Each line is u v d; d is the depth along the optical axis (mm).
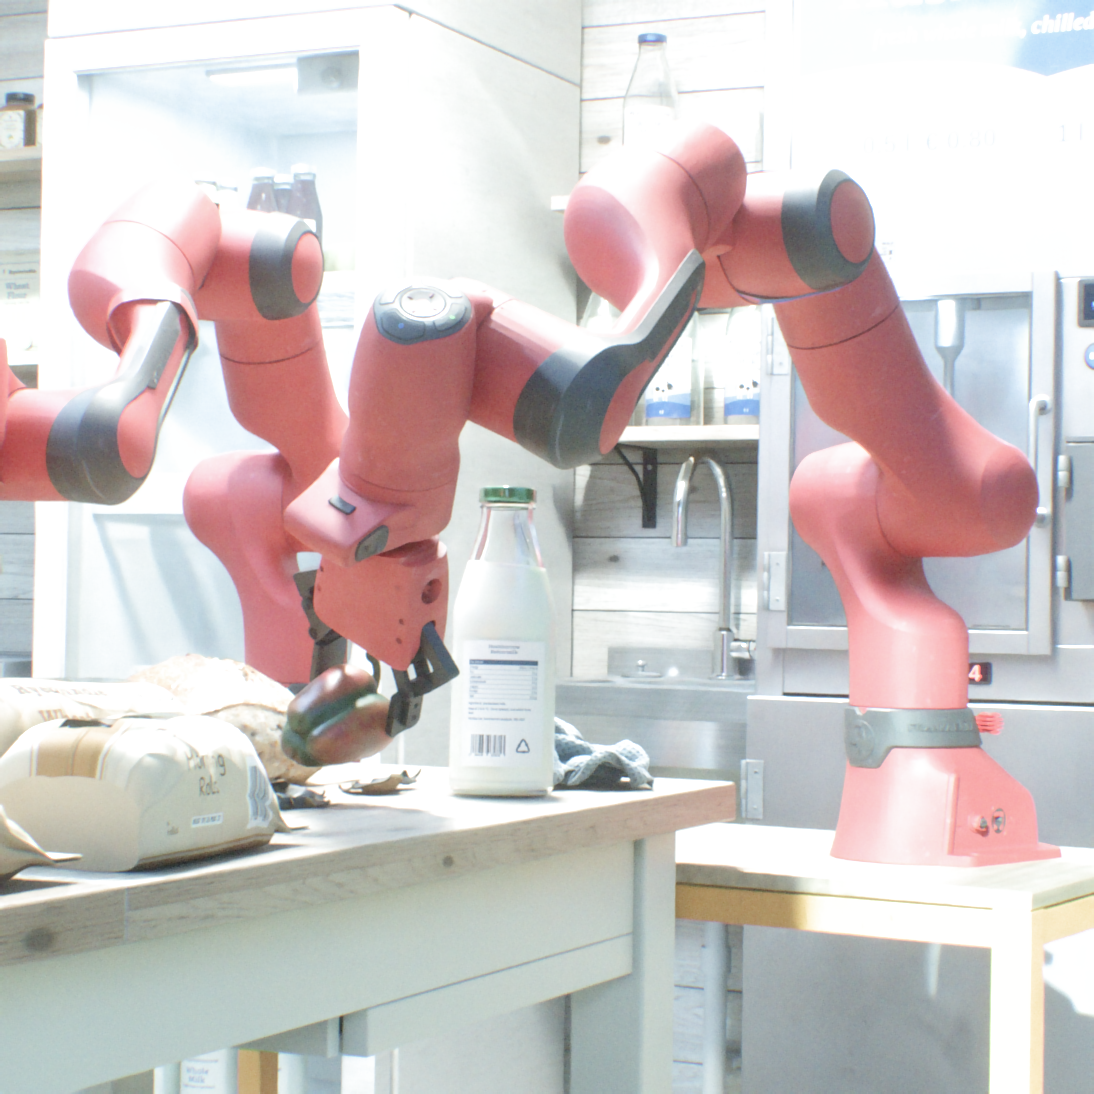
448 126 3652
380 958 1759
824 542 2341
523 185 3874
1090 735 3048
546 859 1999
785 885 2179
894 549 2313
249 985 1607
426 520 1806
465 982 1876
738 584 3956
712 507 3978
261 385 2563
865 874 2178
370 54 3515
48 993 1417
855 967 3170
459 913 1866
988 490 2226
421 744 3592
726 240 2088
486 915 1906
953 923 2101
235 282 2408
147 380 2137
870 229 2096
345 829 1739
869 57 3228
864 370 2219
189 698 2063
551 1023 3987
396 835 1703
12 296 4314
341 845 1631
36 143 4397
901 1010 3143
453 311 1739
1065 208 3114
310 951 1674
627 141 3892
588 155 4086
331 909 1698
